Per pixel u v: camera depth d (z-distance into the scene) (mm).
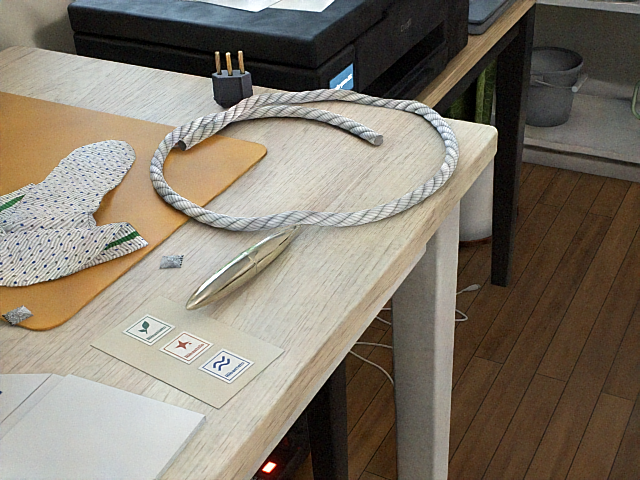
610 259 1910
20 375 549
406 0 1030
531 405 1562
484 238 1993
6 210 705
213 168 753
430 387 887
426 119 813
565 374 1623
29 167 771
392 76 1091
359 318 599
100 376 545
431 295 827
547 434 1504
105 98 890
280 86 923
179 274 630
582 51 2354
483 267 1911
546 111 2233
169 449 486
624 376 1611
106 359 558
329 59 920
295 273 624
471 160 745
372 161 753
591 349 1675
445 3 1154
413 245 660
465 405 1570
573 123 2271
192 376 539
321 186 722
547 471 1438
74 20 1012
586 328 1726
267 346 558
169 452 484
